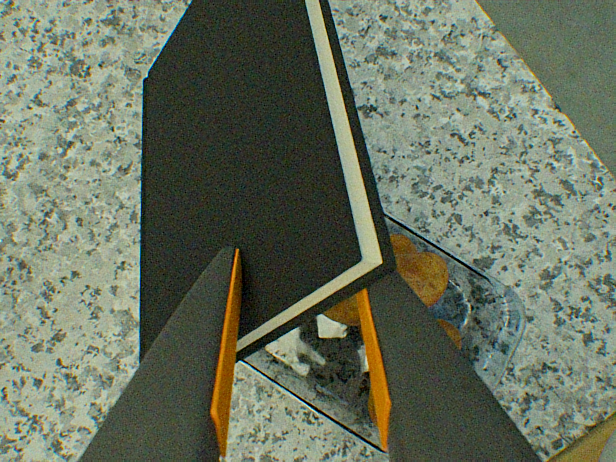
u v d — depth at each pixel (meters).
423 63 0.521
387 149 0.512
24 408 0.499
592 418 0.472
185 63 0.275
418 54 0.523
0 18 0.552
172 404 0.121
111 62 0.539
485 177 0.504
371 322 0.145
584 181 0.498
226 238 0.199
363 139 0.170
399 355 0.132
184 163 0.247
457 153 0.508
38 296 0.512
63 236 0.518
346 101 0.179
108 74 0.537
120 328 0.504
